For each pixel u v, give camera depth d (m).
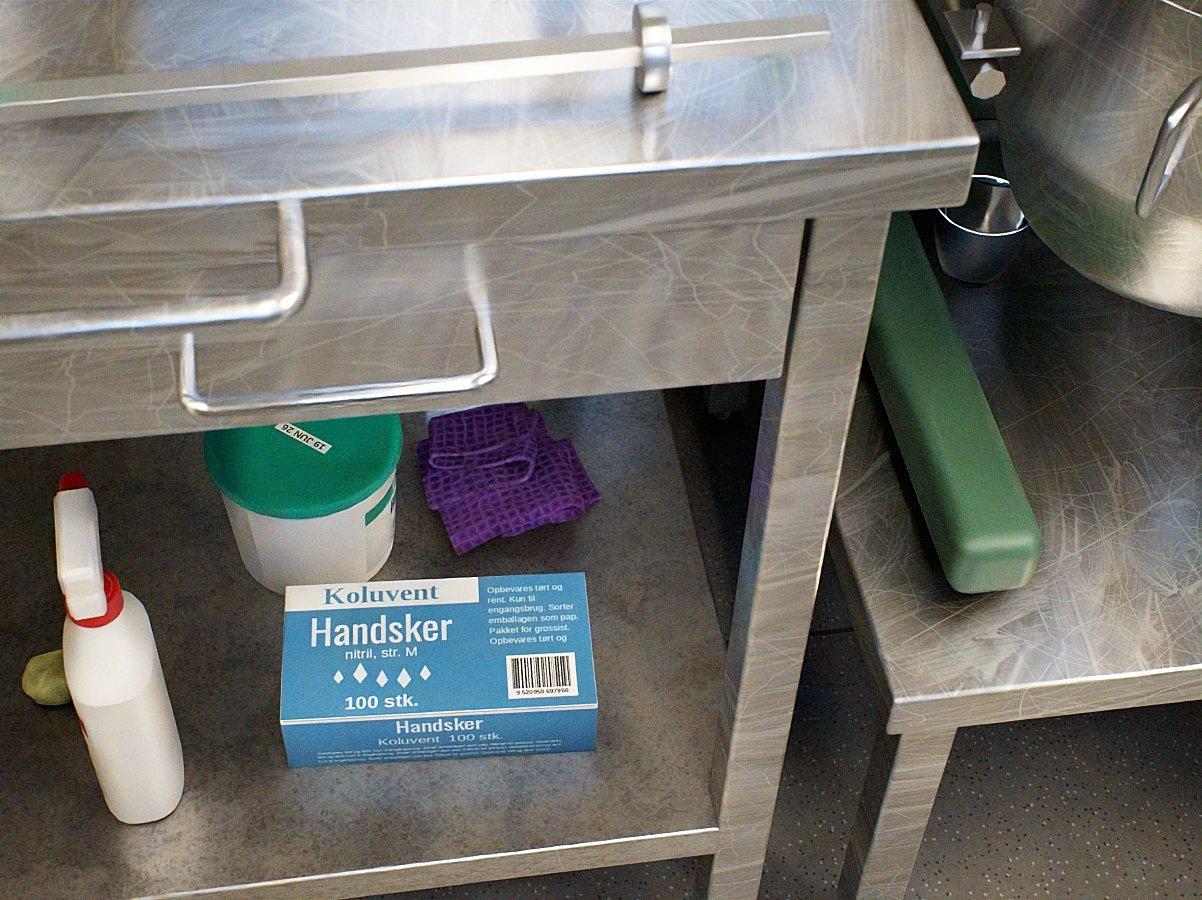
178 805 1.285
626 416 1.550
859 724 1.604
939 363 1.246
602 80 0.826
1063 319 1.381
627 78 0.828
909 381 1.237
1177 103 0.958
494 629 1.318
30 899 1.233
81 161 0.779
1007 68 1.100
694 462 1.810
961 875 1.505
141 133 0.793
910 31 0.857
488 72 0.803
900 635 1.176
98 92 0.783
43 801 1.285
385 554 1.424
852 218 0.860
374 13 0.858
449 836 1.272
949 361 1.248
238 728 1.329
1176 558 1.225
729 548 1.736
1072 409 1.317
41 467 1.496
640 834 1.277
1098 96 1.027
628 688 1.360
